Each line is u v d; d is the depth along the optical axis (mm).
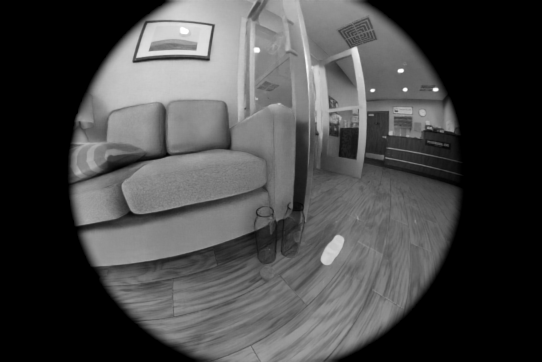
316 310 174
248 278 302
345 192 934
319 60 1318
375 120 3065
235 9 465
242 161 286
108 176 122
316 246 428
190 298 191
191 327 105
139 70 339
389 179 1169
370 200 732
